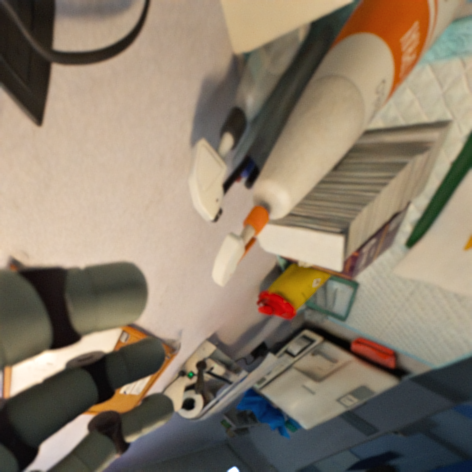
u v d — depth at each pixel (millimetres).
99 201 296
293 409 955
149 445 1617
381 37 170
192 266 455
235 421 1863
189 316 587
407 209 316
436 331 486
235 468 3605
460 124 220
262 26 171
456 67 195
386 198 278
